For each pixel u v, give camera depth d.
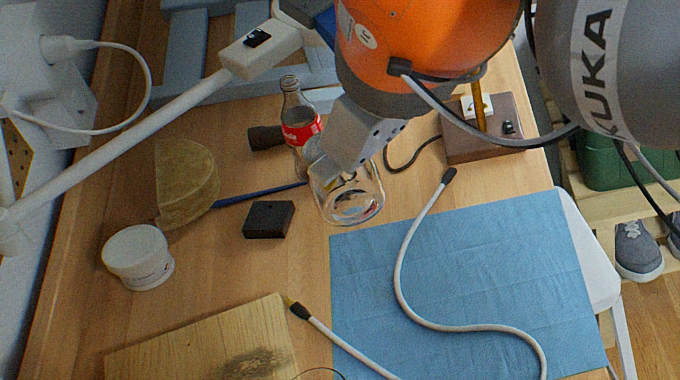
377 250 1.172
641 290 2.182
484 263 1.155
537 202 1.230
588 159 1.688
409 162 1.279
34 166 1.133
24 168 1.051
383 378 1.039
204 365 1.036
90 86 1.350
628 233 2.009
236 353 1.046
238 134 1.329
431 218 1.210
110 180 1.255
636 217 1.720
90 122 1.230
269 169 1.278
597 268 1.432
